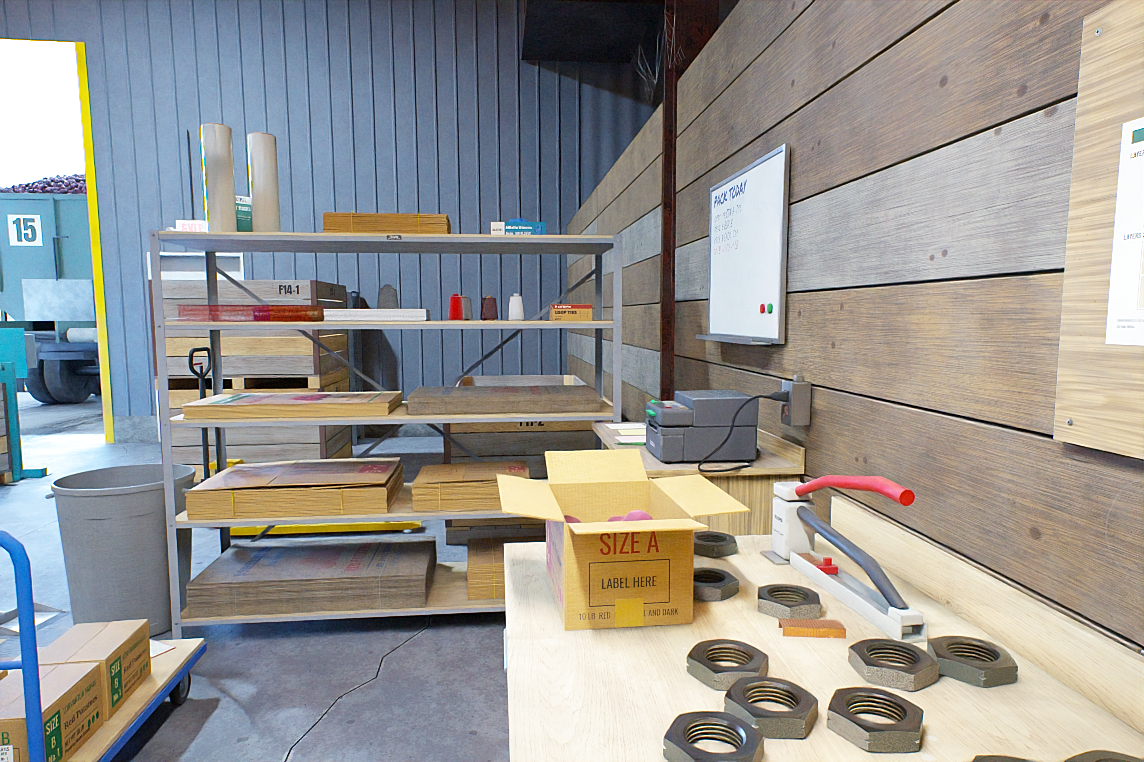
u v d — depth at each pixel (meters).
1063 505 1.089
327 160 8.267
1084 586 1.054
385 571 3.268
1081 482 1.055
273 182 3.283
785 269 2.082
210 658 3.083
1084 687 1.027
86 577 3.172
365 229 3.142
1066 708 0.999
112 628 2.447
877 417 1.608
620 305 3.182
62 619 3.499
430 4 8.209
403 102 8.284
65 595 3.797
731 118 2.567
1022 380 1.169
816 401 1.913
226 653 3.127
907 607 1.216
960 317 1.321
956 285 1.331
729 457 2.023
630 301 4.538
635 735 0.931
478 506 3.253
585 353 6.922
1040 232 1.127
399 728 2.550
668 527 1.145
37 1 7.834
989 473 1.248
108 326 8.220
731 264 2.530
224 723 2.593
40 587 3.914
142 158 8.081
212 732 2.539
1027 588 1.178
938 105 1.381
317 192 8.291
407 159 8.349
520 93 8.398
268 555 3.498
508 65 8.355
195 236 2.988
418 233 3.169
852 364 1.719
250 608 3.170
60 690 2.049
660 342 3.747
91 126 8.001
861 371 1.678
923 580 1.403
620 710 0.989
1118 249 0.966
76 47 7.891
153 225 8.160
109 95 7.988
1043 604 1.119
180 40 8.001
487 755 2.391
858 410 1.692
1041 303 1.127
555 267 8.634
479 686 2.832
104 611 3.197
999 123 1.225
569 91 8.449
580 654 1.151
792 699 0.985
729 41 2.584
